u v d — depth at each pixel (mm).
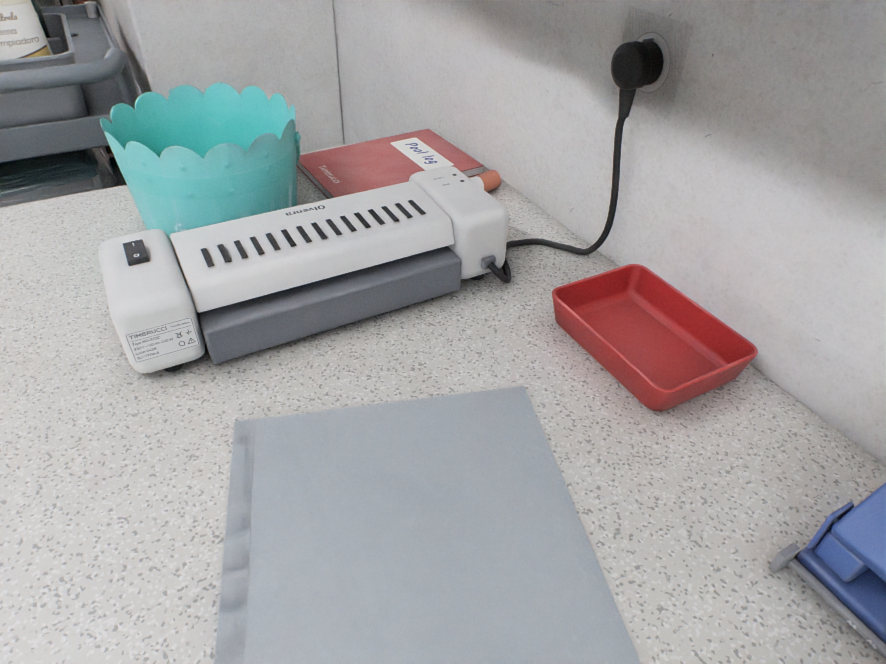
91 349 536
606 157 630
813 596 376
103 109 974
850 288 445
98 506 415
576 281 571
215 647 346
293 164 660
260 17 1122
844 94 411
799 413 495
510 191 785
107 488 426
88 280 616
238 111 721
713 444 468
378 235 551
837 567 365
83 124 885
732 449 465
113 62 789
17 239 672
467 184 622
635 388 492
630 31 556
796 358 501
